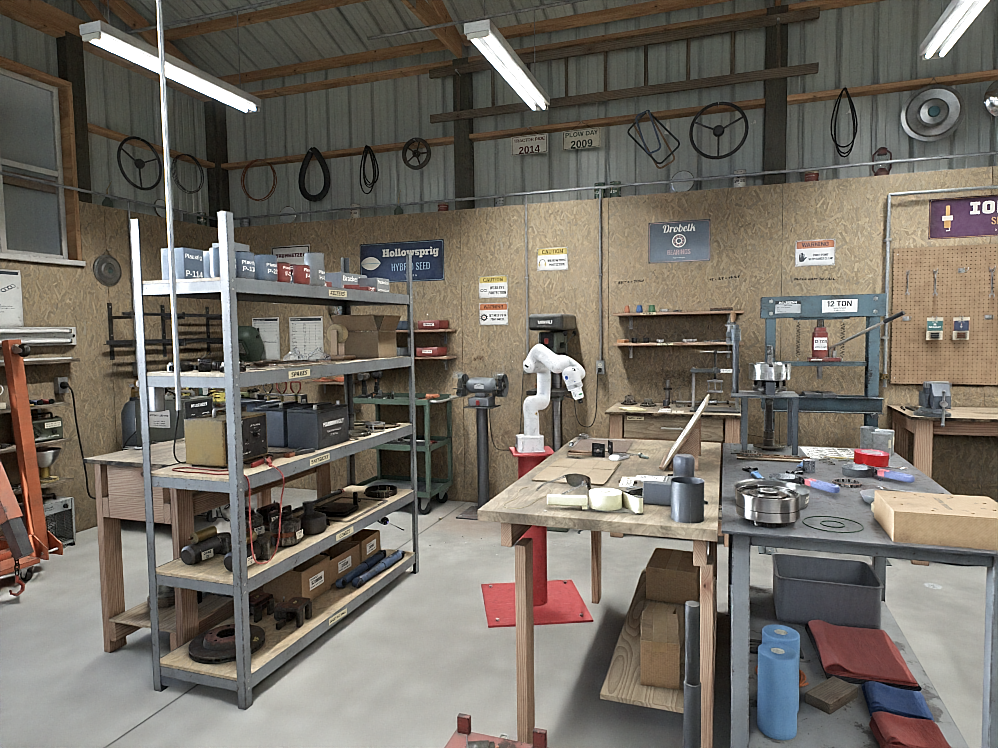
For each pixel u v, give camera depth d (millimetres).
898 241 4330
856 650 2520
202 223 5990
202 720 2445
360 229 5646
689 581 2874
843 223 4429
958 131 4298
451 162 5476
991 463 4242
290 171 6000
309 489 6006
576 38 5083
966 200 4191
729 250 4677
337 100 5791
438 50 5409
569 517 2033
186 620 2840
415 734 2339
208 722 2432
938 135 4239
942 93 4209
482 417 5021
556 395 4626
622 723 2386
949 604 3361
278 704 2541
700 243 4736
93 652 2983
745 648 1914
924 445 3863
